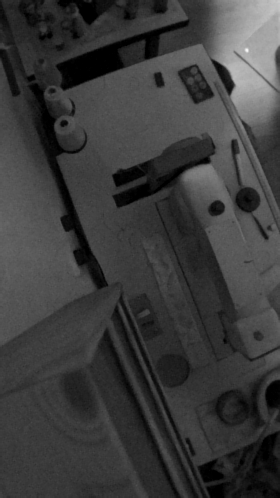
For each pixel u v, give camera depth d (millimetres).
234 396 981
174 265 1044
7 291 373
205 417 1026
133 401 320
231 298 801
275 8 1857
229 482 1202
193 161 820
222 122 1059
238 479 1207
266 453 1236
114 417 319
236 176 1053
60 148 884
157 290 1041
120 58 1760
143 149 1055
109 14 1071
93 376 321
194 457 1023
